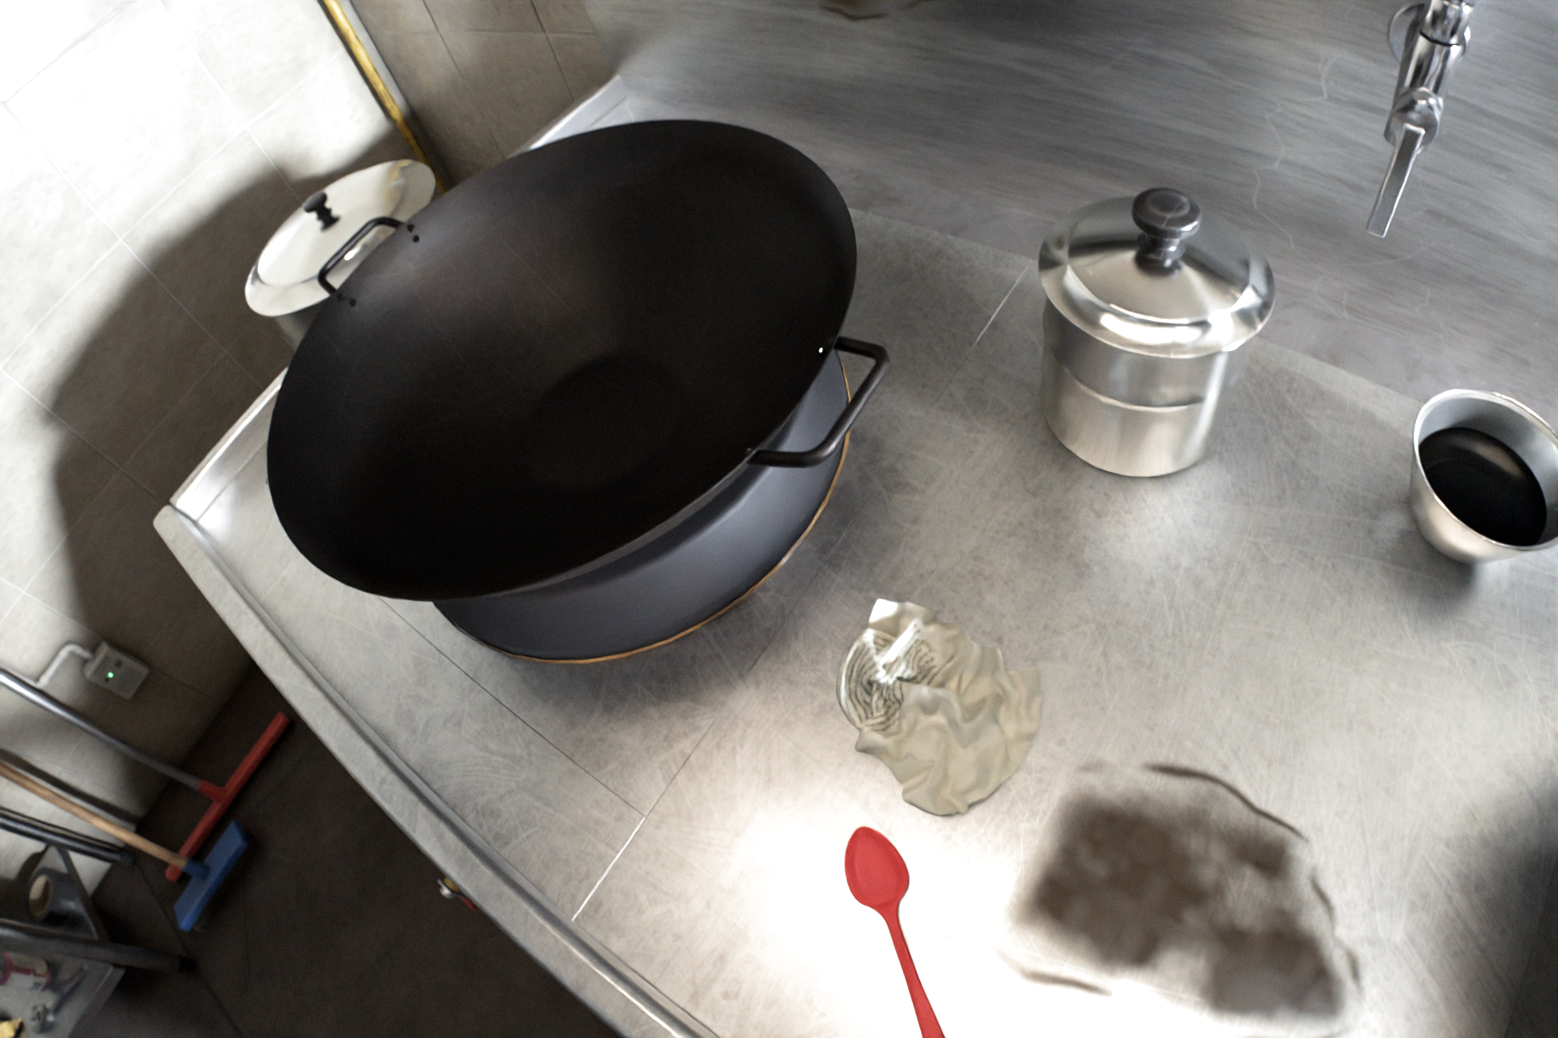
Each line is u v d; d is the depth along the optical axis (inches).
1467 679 16.78
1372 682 17.38
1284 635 18.52
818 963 16.76
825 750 19.39
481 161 57.12
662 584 20.21
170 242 45.00
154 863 54.80
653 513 20.68
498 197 25.98
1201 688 18.32
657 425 24.33
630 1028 15.39
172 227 44.70
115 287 42.88
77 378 42.77
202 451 53.06
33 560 43.69
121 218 41.41
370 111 53.53
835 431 16.12
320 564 17.59
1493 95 16.53
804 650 20.89
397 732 21.74
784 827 18.57
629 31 34.56
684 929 17.65
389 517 21.23
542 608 20.06
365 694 22.63
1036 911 16.47
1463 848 14.85
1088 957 15.74
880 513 22.62
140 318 45.23
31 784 40.21
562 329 26.64
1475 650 17.08
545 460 24.49
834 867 17.86
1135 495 21.40
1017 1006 15.50
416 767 21.05
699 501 16.46
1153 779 17.47
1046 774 18.06
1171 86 22.90
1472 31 15.67
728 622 21.72
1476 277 20.87
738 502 20.27
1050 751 18.33
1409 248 21.82
